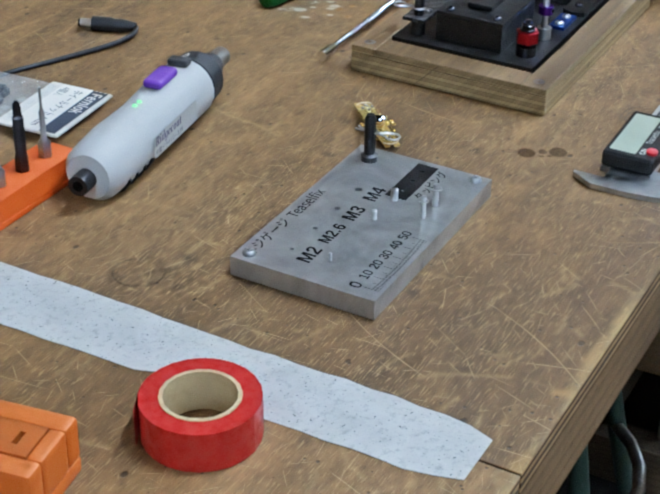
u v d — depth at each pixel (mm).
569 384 614
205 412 593
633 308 665
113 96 842
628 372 695
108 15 943
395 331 645
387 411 595
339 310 658
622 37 930
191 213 729
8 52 891
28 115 805
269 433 583
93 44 904
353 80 866
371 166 754
